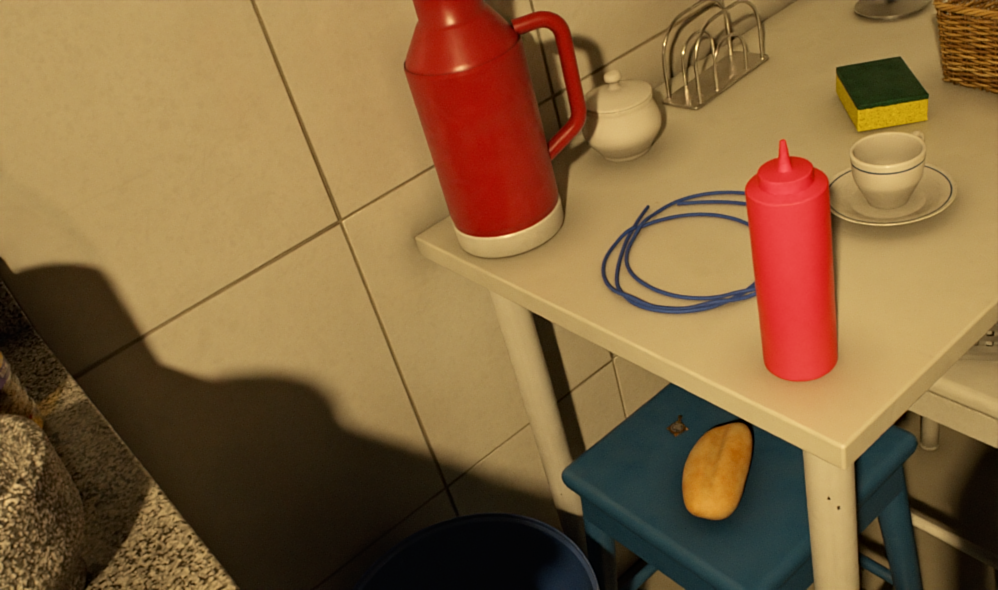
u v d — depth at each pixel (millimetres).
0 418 527
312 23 902
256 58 879
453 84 857
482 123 879
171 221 879
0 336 797
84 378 877
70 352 861
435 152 922
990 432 1085
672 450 1113
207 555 538
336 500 1113
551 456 1201
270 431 1024
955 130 955
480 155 897
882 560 1451
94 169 821
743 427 1056
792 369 716
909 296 771
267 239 946
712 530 1007
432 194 1055
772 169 650
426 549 1158
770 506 1014
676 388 1197
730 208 939
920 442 1607
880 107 976
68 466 637
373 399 1098
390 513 1174
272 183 930
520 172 917
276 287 971
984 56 973
